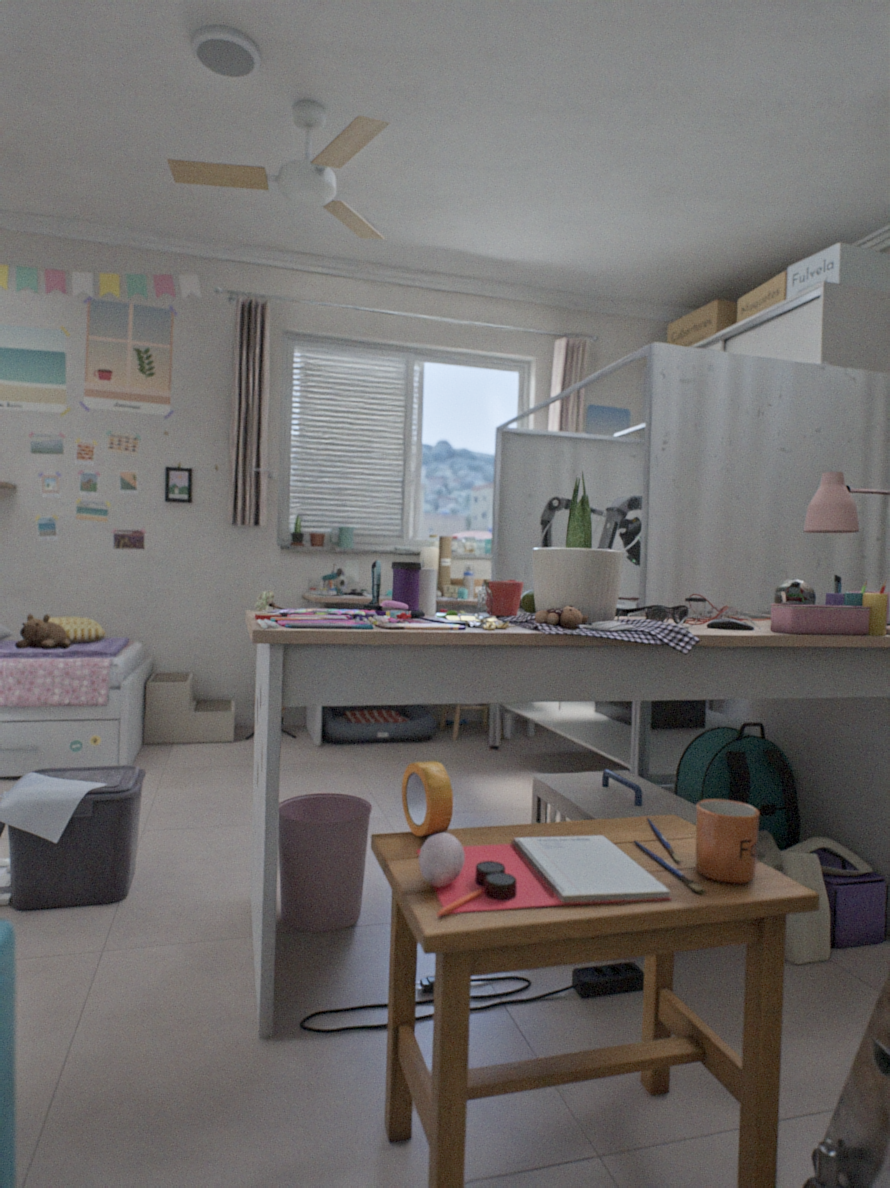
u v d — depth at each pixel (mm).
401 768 3331
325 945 1723
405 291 4325
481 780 3174
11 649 3104
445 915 894
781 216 3537
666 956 1251
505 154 3092
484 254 4052
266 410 3987
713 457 2452
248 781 3050
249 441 3973
